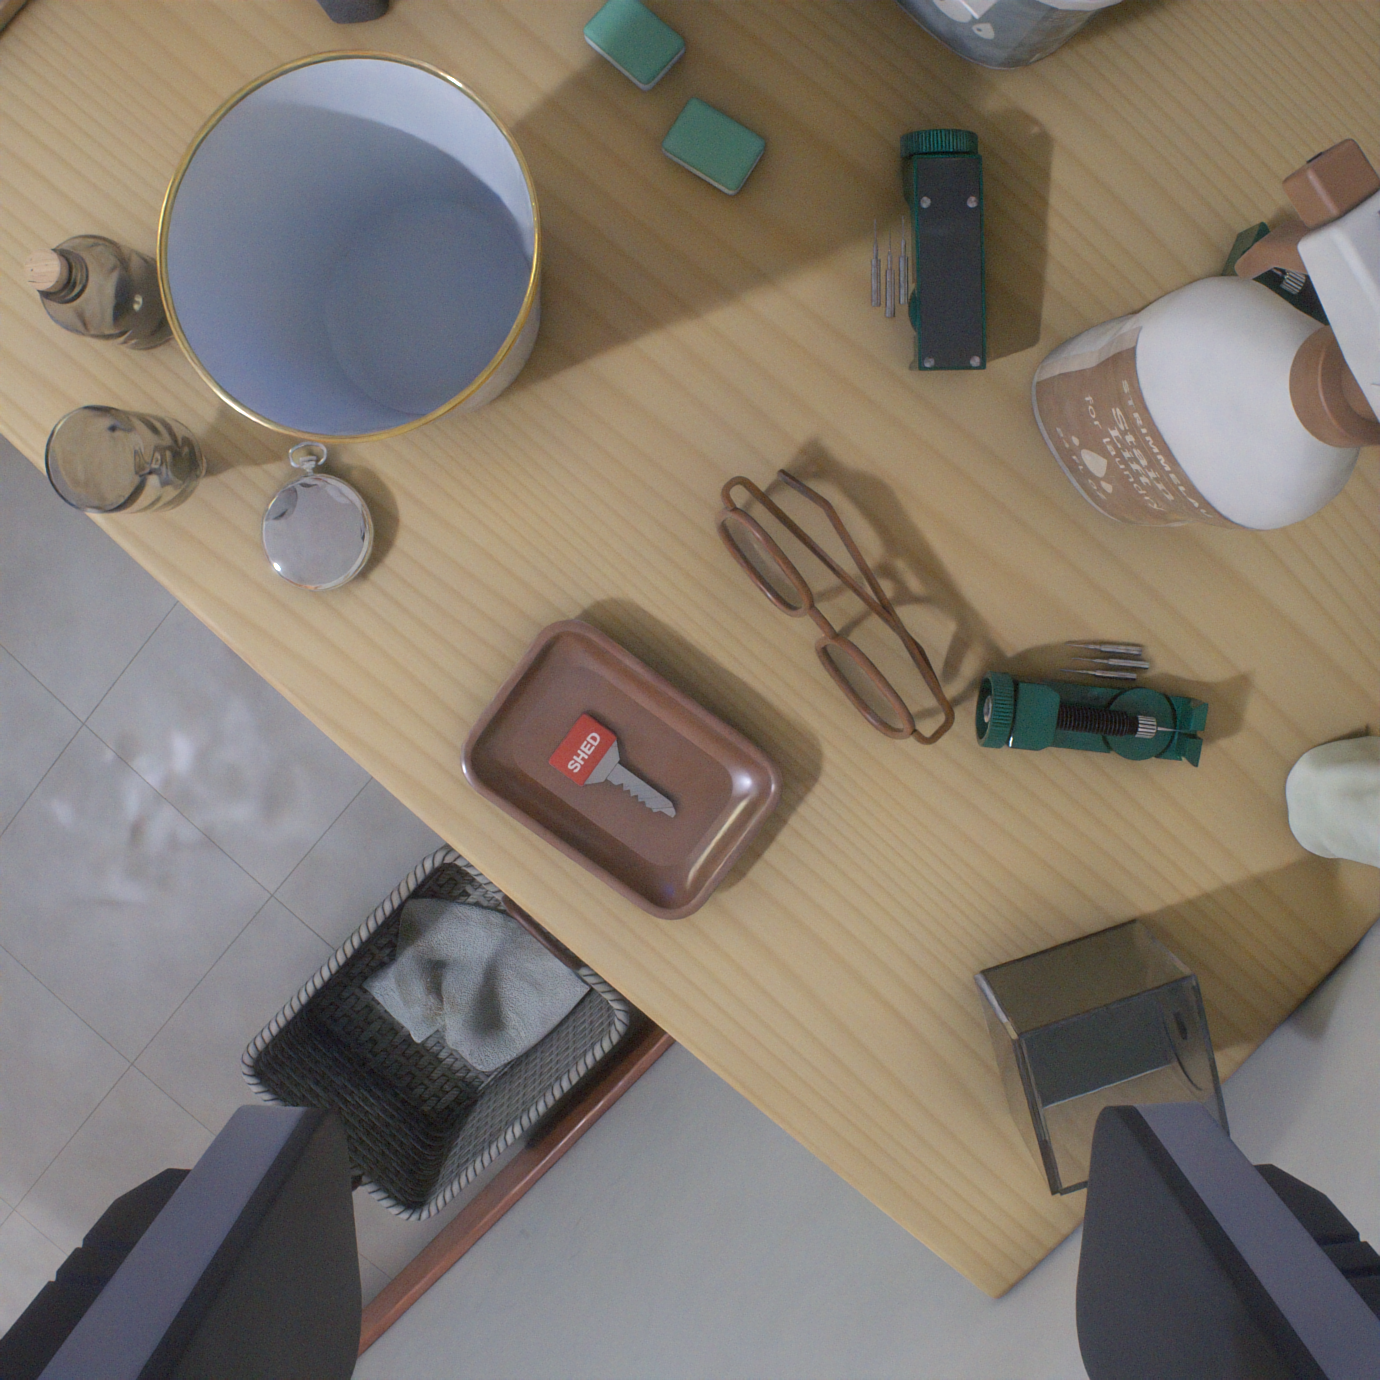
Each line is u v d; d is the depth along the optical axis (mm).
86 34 519
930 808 569
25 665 1482
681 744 559
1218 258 531
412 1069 1545
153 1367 59
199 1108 1566
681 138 513
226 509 552
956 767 566
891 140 526
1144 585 553
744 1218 938
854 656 520
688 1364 829
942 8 482
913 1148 594
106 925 1530
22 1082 1565
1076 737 552
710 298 537
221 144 397
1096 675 555
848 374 541
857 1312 714
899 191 529
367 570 555
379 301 528
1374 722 561
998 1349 586
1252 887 573
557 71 522
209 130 387
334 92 406
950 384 541
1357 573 551
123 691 1486
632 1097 1406
